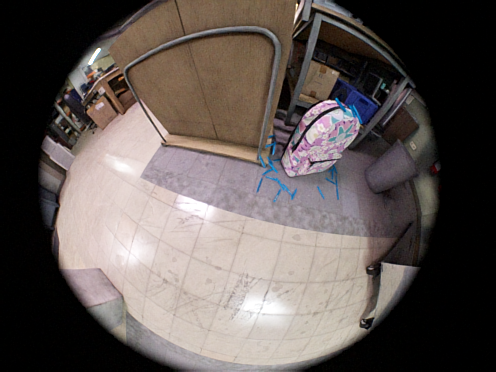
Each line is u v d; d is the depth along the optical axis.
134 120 1.019
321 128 0.292
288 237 0.467
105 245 0.374
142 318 0.194
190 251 0.438
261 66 0.220
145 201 0.542
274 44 0.142
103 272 0.274
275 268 0.403
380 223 0.426
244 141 0.613
